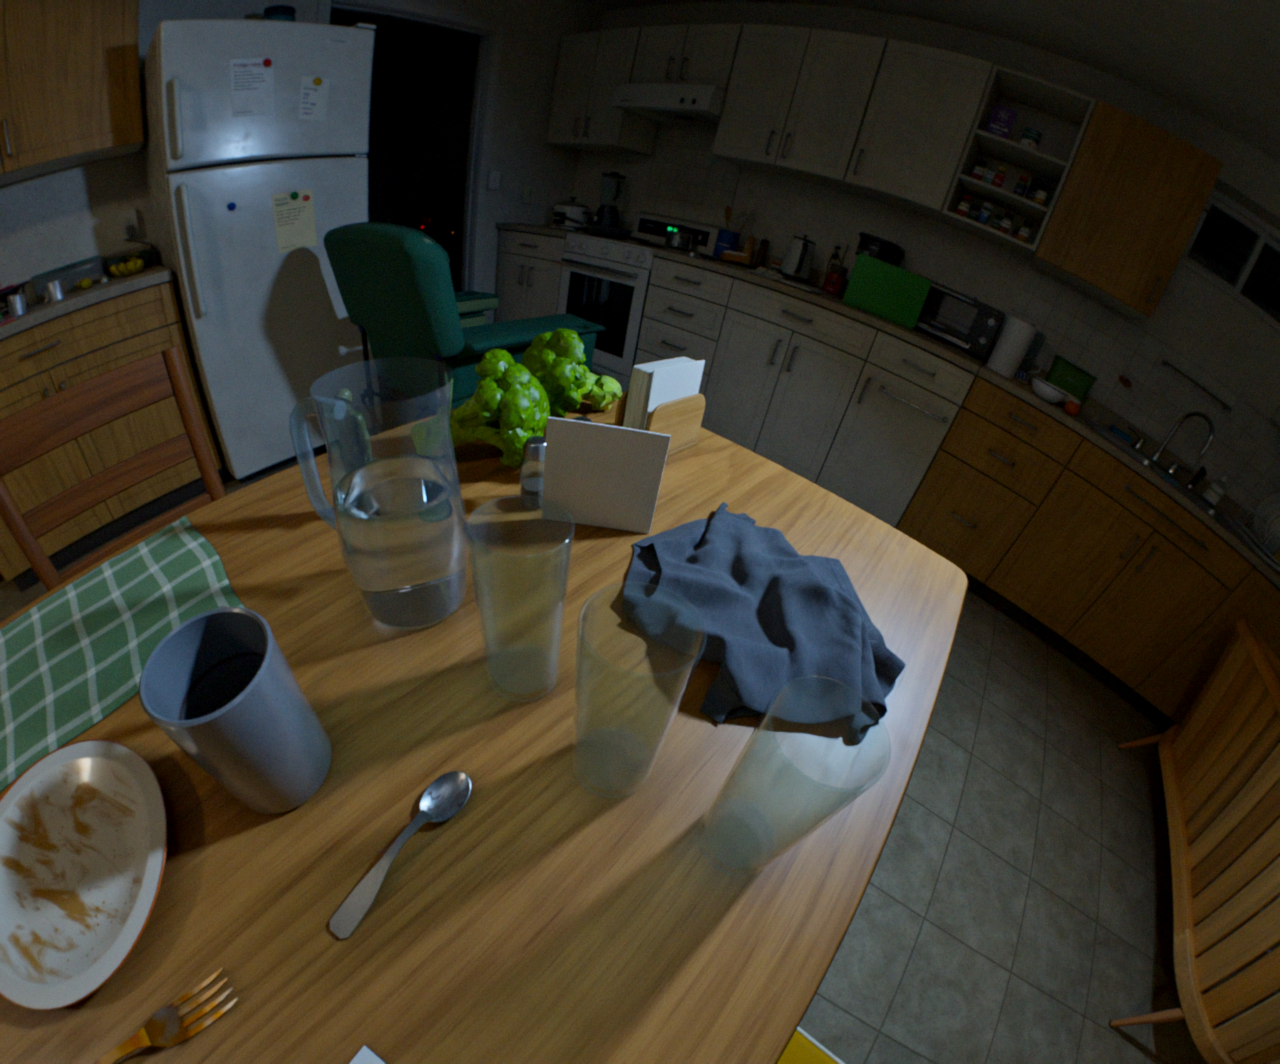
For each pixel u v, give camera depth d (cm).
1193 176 77.5
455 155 279.2
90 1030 12.7
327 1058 17.8
